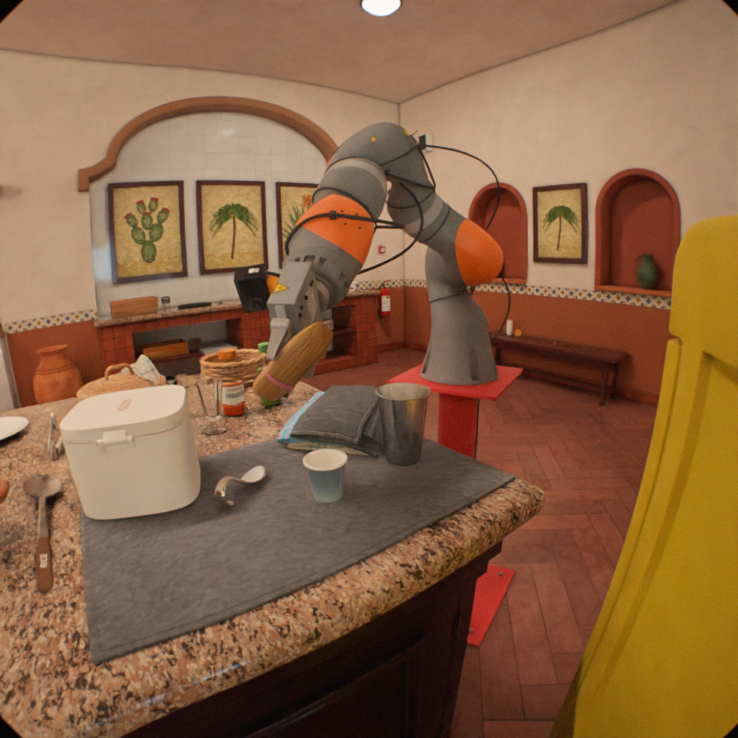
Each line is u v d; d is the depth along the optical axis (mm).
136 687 266
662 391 421
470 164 4498
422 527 509
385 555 460
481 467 651
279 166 4531
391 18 2952
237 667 311
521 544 1743
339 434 707
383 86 4570
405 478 629
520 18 2825
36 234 3086
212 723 368
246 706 394
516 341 4048
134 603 357
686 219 2769
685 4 2315
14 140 2766
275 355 460
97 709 244
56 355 3087
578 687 539
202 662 302
